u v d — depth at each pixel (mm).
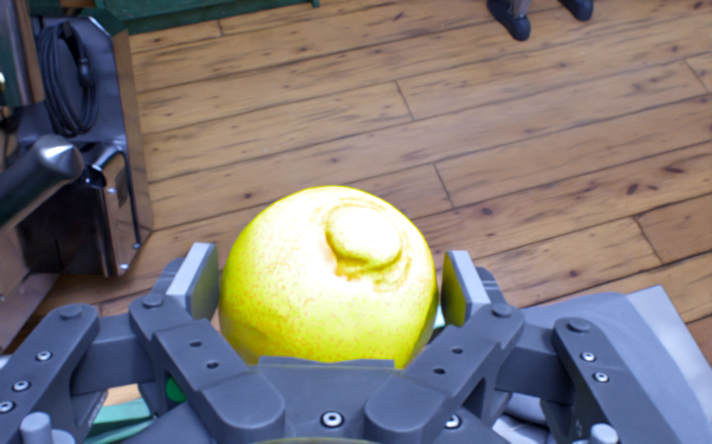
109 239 1259
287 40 1847
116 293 1428
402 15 1922
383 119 1716
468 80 1802
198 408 116
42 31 1088
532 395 157
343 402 124
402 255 182
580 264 1521
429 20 1916
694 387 499
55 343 137
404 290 180
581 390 135
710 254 1551
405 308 181
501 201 1601
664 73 1852
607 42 1905
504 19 1897
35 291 1192
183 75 1761
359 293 173
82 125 1153
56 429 128
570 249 1540
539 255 1528
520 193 1616
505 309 157
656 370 497
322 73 1789
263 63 1797
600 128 1736
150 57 1789
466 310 166
